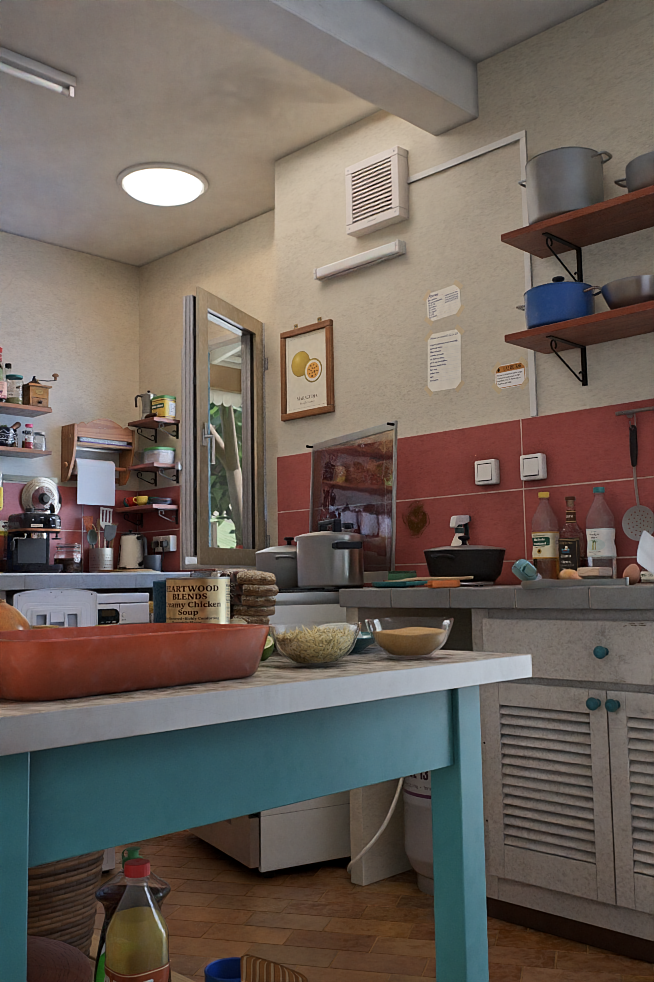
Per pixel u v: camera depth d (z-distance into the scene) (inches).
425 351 135.33
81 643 33.27
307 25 108.67
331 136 151.84
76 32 122.78
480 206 129.94
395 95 124.66
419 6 118.45
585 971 83.81
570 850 90.39
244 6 104.89
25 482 189.98
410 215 138.90
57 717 30.44
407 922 96.49
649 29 113.64
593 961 85.81
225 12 105.94
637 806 86.04
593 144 118.09
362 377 143.81
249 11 105.82
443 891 48.27
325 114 145.39
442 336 133.23
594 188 110.67
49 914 60.40
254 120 146.90
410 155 139.60
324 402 148.75
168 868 116.12
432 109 128.53
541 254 120.55
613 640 88.26
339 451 145.79
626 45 115.68
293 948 90.05
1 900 30.65
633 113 114.47
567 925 91.23
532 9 119.47
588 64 119.28
